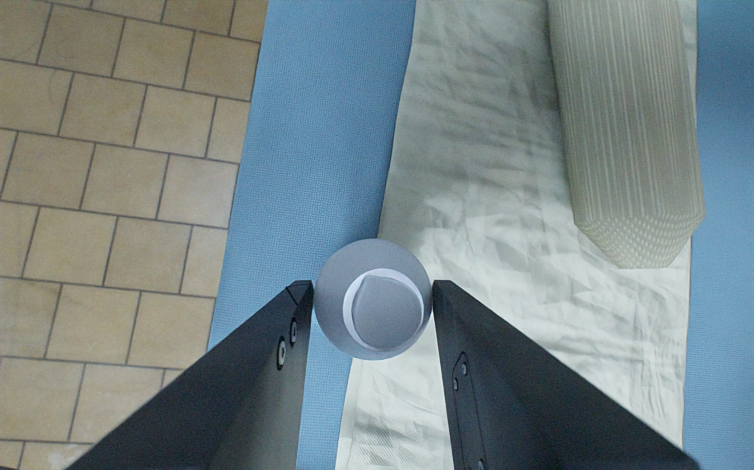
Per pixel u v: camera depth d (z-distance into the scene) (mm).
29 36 1086
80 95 1086
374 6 256
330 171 236
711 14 302
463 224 243
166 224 1077
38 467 953
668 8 217
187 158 1110
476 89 257
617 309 252
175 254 1070
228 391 66
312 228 229
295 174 232
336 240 230
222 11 1186
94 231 1045
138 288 1043
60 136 1064
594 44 218
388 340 84
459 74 256
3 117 1047
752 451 256
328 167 236
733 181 283
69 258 1026
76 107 1080
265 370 77
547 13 275
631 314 253
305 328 128
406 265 136
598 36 218
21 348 981
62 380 986
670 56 213
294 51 242
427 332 230
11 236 1012
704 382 257
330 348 222
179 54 1147
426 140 246
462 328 102
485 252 243
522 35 269
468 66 259
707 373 258
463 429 100
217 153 1126
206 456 50
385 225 234
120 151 1083
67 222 1037
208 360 78
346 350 135
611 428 57
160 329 1039
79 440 974
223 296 219
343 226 232
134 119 1101
